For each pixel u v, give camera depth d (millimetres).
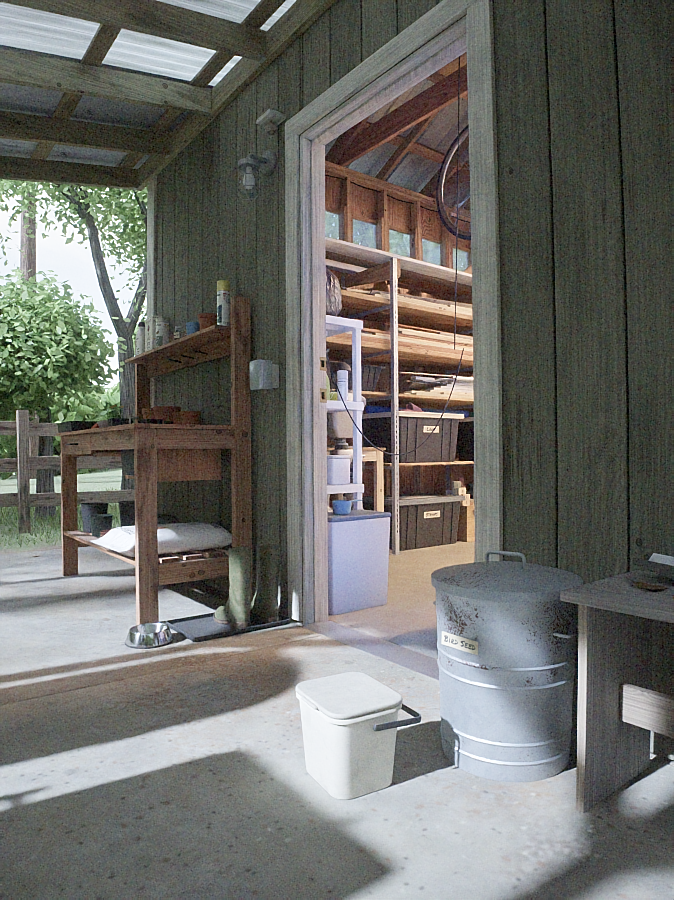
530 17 1697
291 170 2665
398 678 2003
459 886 1014
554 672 1353
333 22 2450
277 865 1075
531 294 1715
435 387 4914
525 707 1339
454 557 4297
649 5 1423
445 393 4816
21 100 3148
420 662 2129
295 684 1957
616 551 1518
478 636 1364
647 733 1382
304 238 2634
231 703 1807
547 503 1678
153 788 1333
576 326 1604
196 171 3511
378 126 4571
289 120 2677
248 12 2695
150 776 1384
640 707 1261
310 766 1385
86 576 3692
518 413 1754
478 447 1846
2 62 2635
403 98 4785
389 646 2311
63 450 3660
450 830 1175
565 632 1367
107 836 1154
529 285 1720
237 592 2551
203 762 1452
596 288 1556
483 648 1359
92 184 4014
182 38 2552
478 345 1843
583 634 1224
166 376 3865
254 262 2967
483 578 1406
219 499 3278
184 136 3556
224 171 3226
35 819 1203
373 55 2219
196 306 3503
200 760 1462
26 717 1690
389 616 2770
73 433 3389
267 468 2873
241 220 3073
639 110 1454
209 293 3366
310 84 2583
